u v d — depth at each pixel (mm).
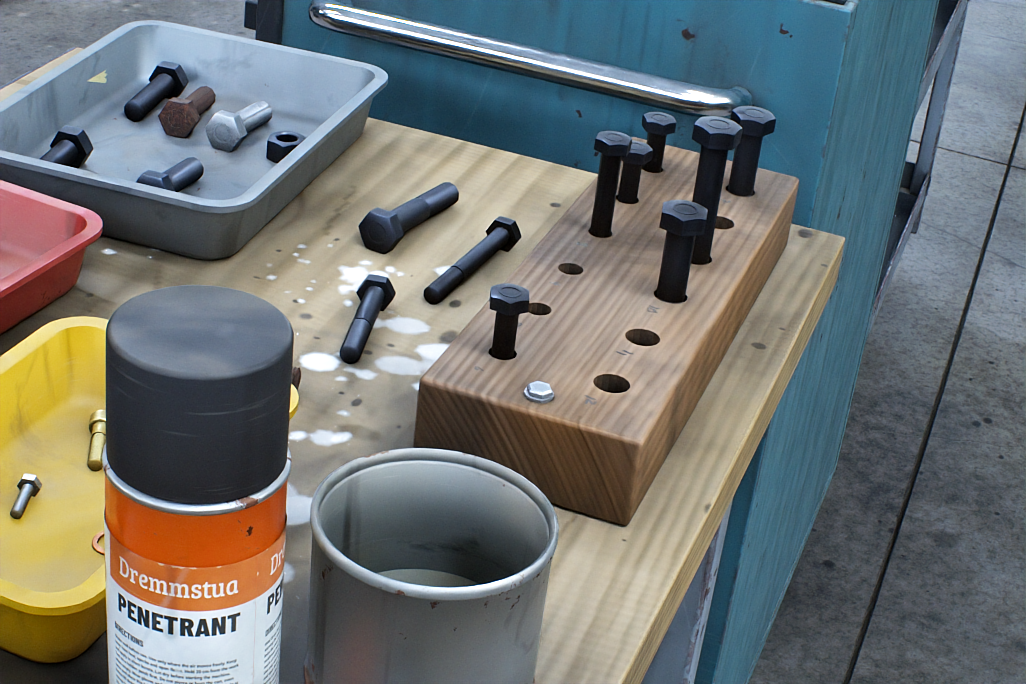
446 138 1278
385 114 1432
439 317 1048
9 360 866
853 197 1616
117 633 637
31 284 975
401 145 1259
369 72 1255
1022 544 2471
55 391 900
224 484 597
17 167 1076
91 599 716
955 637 2267
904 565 2398
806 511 2034
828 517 2482
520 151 1404
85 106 1229
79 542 814
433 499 778
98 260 1062
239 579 619
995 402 2818
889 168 1914
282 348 595
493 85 1389
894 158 1945
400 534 783
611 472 871
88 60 1225
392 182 1204
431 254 1117
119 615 631
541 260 1014
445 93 1406
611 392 916
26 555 801
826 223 1456
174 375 575
